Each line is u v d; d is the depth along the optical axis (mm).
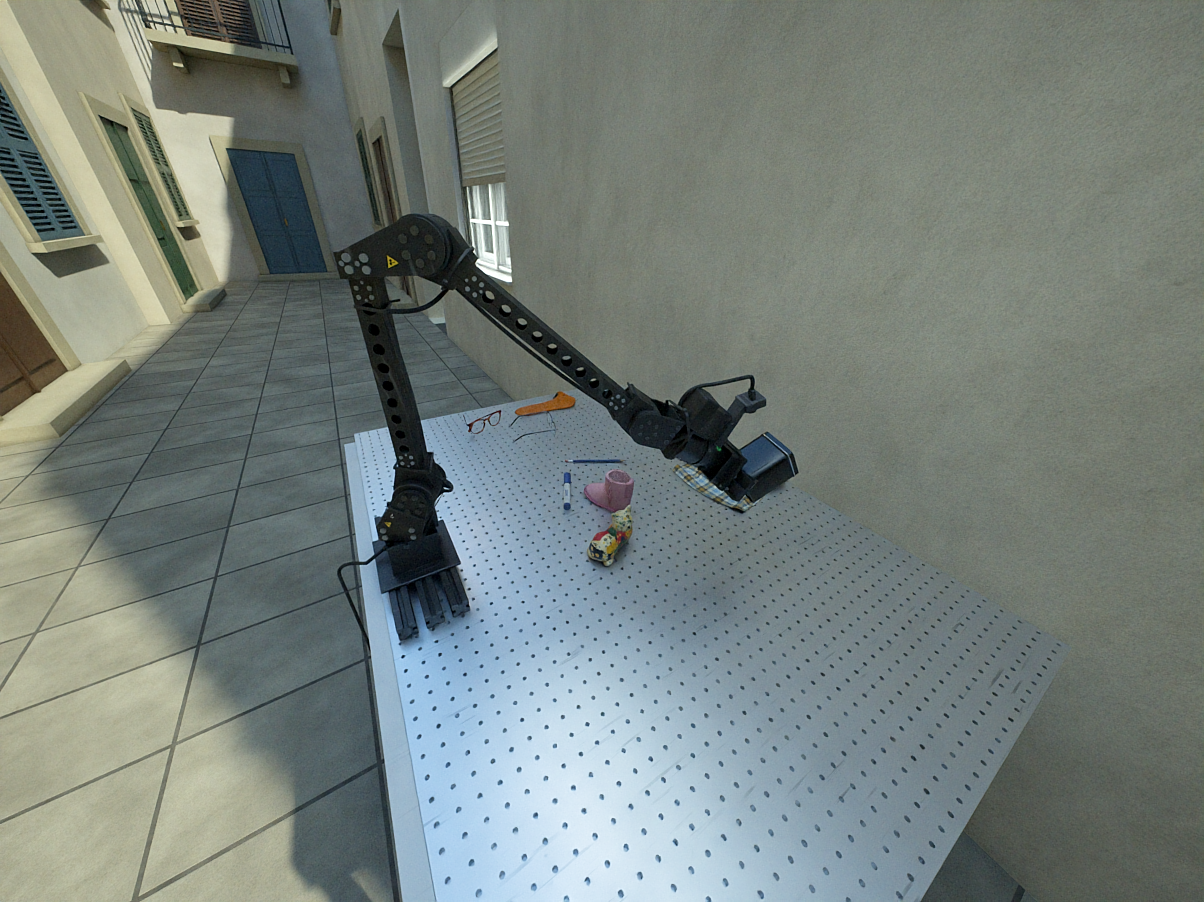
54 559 1740
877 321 937
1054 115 651
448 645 631
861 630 677
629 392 630
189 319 5304
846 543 860
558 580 749
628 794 475
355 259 456
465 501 944
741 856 432
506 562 784
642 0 1283
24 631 1449
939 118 766
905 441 948
